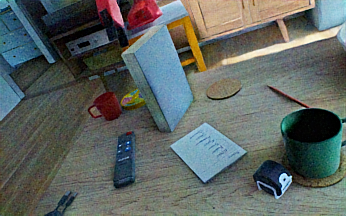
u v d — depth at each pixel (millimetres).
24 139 2088
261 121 572
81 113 2091
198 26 1755
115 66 2012
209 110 675
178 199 485
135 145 670
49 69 3658
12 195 1525
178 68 677
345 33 619
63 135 1899
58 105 2417
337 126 392
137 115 789
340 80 585
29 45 4135
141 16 1429
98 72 2062
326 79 606
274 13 1652
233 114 627
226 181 479
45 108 2478
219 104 680
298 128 445
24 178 1625
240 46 2017
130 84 2201
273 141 514
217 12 1694
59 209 581
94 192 584
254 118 588
